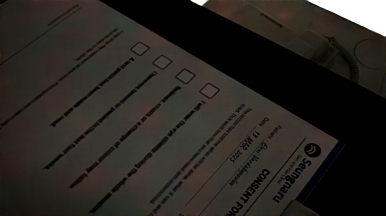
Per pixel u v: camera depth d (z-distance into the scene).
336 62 0.884
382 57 0.896
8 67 0.422
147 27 0.459
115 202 0.354
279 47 0.456
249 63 0.443
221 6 0.956
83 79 0.418
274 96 0.418
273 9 0.957
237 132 0.394
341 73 0.869
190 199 0.358
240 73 0.436
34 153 0.375
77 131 0.388
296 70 0.441
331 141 0.393
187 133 0.391
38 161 0.371
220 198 0.360
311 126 0.400
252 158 0.380
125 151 0.379
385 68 0.881
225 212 0.353
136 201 0.355
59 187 0.359
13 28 0.449
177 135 0.390
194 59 0.437
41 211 0.348
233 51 0.451
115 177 0.366
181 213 0.351
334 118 0.412
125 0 0.484
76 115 0.397
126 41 0.446
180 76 0.425
